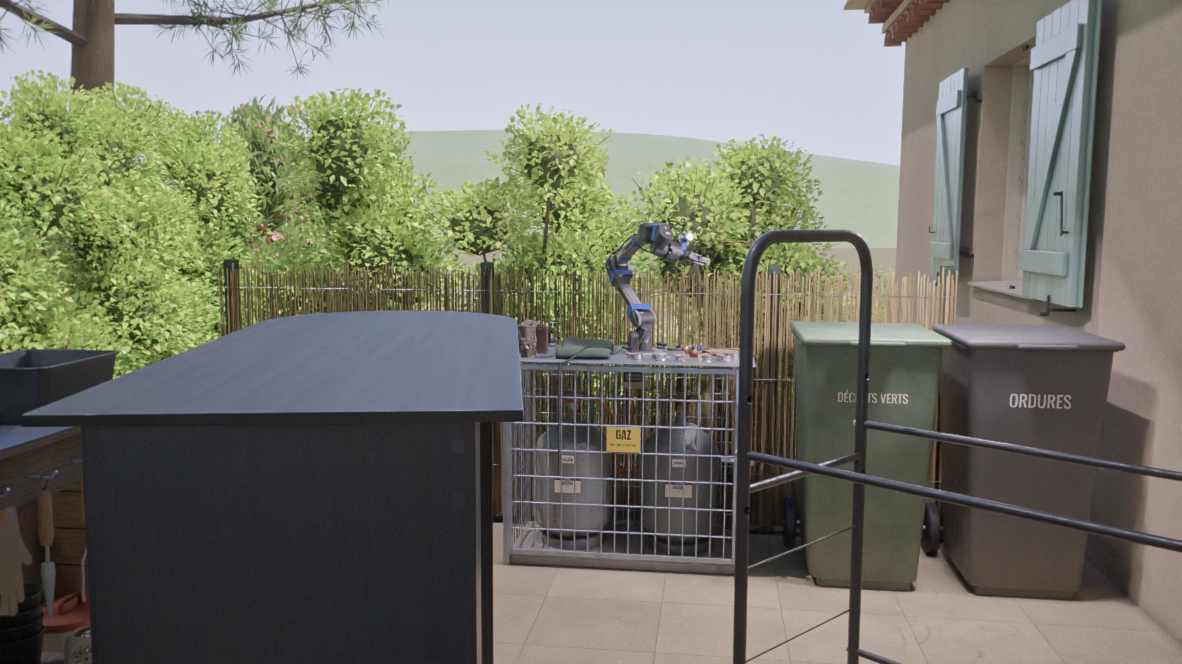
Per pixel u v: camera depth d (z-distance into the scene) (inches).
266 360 65.61
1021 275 214.80
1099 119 149.32
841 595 135.62
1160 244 128.18
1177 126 124.26
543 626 124.69
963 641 120.99
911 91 292.97
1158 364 128.06
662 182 173.21
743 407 82.46
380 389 54.38
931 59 266.67
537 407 165.93
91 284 168.71
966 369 132.98
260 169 223.39
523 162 171.31
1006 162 215.49
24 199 151.72
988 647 119.35
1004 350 129.80
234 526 48.87
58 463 84.48
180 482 48.44
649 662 114.62
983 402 131.26
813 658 115.92
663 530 147.14
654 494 147.59
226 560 49.04
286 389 54.26
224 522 48.81
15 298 147.14
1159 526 127.00
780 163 173.78
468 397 51.99
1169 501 124.38
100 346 160.06
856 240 92.03
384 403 50.17
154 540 48.67
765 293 170.18
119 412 47.57
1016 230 216.78
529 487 163.26
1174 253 124.28
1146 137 133.02
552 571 144.33
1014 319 188.84
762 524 162.52
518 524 166.74
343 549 49.39
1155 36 131.07
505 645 119.02
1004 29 199.61
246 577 49.20
